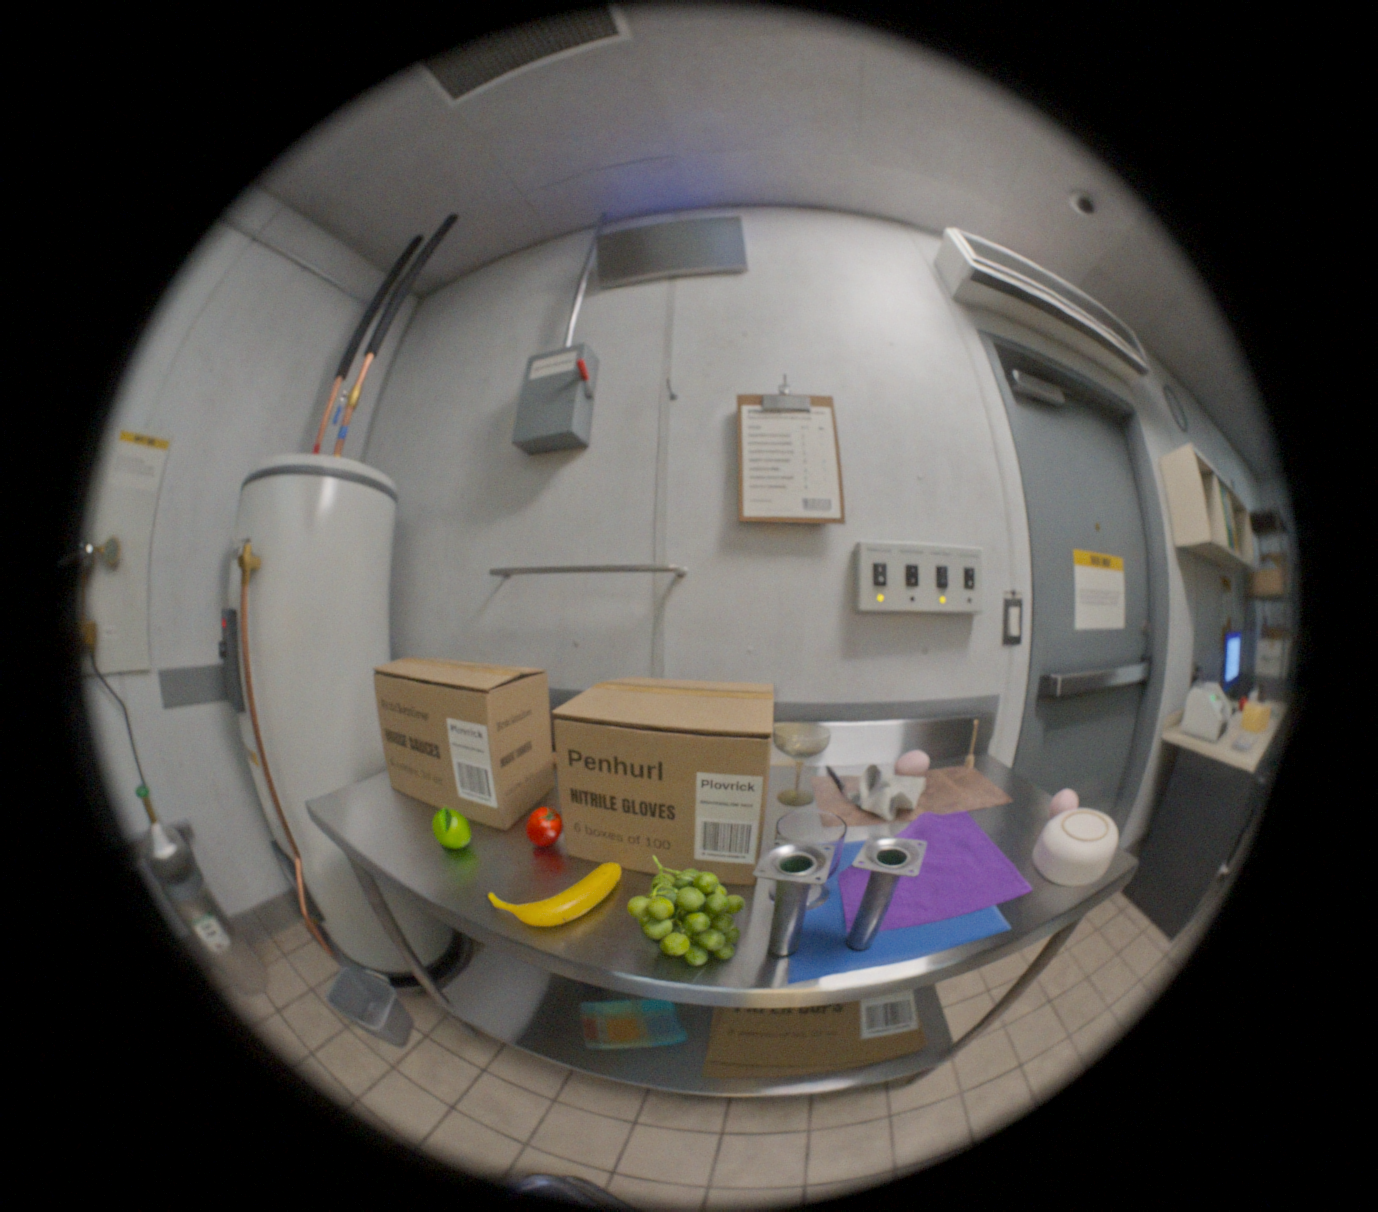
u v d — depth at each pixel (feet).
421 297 3.618
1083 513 2.464
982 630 2.465
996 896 0.817
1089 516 2.442
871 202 2.235
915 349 2.520
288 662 1.589
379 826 1.255
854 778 2.281
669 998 0.742
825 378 2.681
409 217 1.788
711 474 2.842
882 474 2.616
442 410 3.357
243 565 1.187
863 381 2.624
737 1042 1.345
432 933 2.162
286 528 1.552
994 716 2.314
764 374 2.767
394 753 1.657
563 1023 1.484
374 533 2.368
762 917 1.081
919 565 2.433
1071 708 2.499
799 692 2.727
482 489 3.208
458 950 2.493
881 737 2.490
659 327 2.924
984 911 0.769
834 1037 1.226
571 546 3.033
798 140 1.459
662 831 1.362
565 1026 1.453
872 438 2.624
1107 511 2.359
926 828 1.463
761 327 2.766
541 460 3.096
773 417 2.656
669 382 2.894
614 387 2.987
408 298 3.368
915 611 2.445
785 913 0.854
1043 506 2.597
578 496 3.027
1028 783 1.633
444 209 1.961
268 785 1.205
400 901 1.971
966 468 2.477
